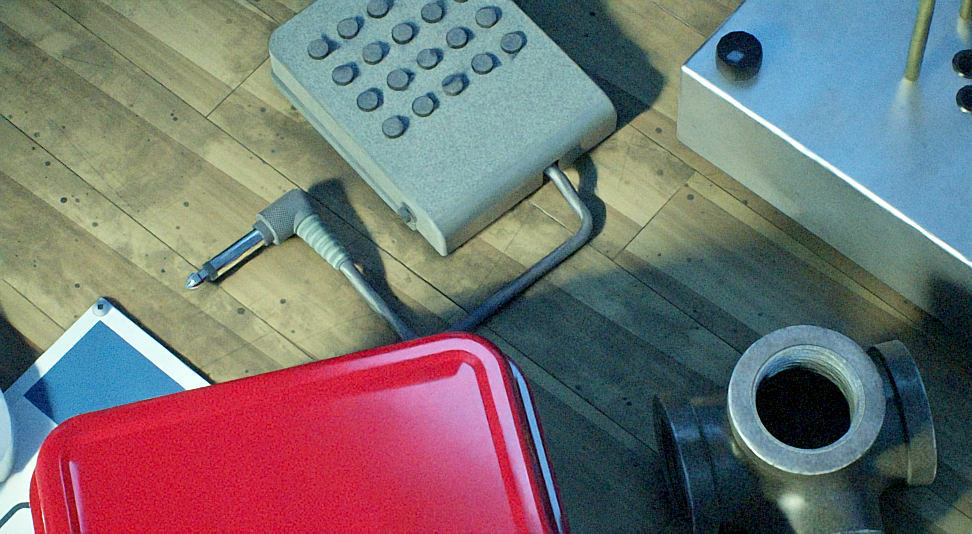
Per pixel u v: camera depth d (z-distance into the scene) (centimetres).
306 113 78.6
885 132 72.8
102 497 63.5
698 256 76.1
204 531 62.9
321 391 64.7
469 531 62.6
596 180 77.6
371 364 64.9
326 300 75.9
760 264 75.9
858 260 75.3
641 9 80.7
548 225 76.9
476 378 64.7
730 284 75.6
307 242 76.3
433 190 75.5
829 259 75.9
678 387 73.9
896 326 74.6
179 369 74.7
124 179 78.3
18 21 81.6
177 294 76.2
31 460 73.4
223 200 77.8
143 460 63.9
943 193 71.7
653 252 76.2
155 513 63.2
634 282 75.7
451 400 64.4
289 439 64.1
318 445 64.0
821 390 71.8
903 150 72.5
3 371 75.1
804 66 74.0
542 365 74.5
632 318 75.1
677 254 76.2
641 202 77.1
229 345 75.3
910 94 73.4
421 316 75.5
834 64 74.0
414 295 75.8
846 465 66.1
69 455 64.1
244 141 78.9
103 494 63.5
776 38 74.6
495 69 77.4
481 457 63.6
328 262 75.9
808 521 67.6
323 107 77.0
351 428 64.2
